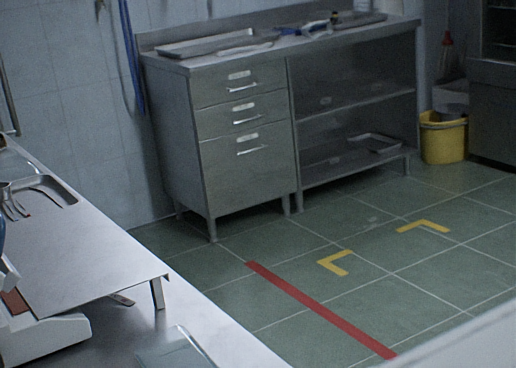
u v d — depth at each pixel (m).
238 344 1.072
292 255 3.245
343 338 2.597
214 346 1.073
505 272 2.921
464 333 0.489
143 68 3.455
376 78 4.034
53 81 3.283
